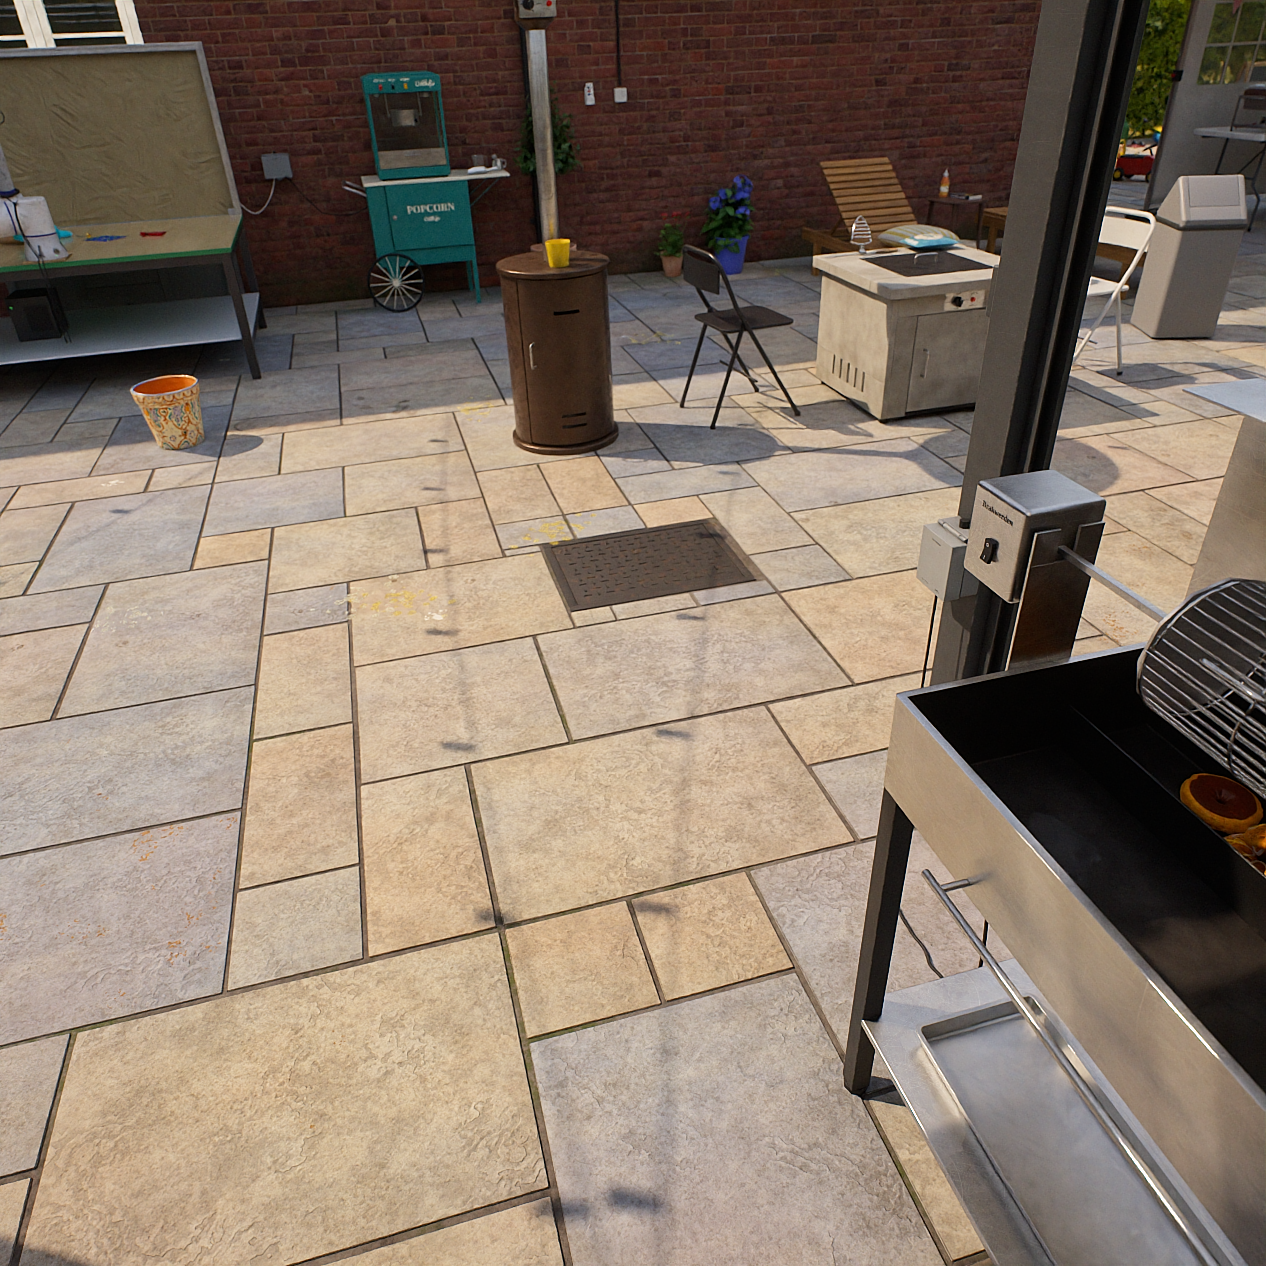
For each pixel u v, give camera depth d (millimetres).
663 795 2349
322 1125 1659
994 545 1235
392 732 2603
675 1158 1590
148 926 2052
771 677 2762
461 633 3028
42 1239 1515
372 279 7060
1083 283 1709
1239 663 1032
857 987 1551
